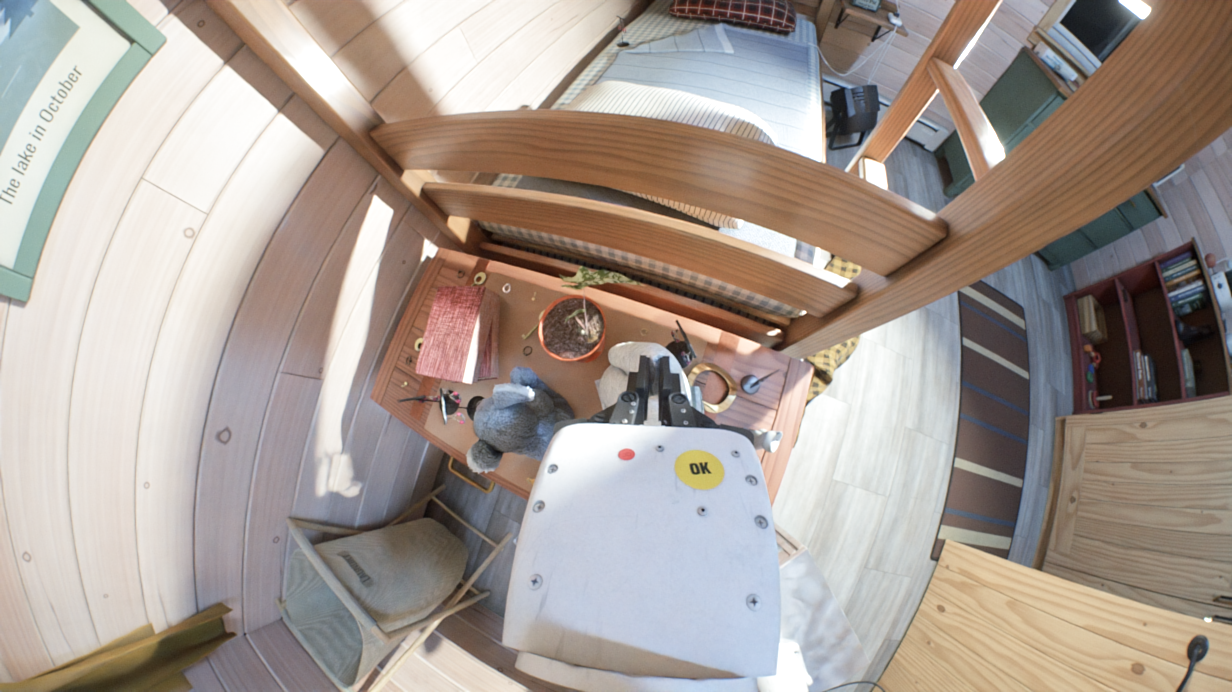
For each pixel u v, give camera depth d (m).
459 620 0.775
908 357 0.896
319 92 0.247
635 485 0.098
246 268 0.294
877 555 0.752
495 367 0.558
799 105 0.644
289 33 0.155
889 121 0.374
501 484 0.524
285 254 0.356
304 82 0.219
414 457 0.897
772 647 0.051
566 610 0.063
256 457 0.371
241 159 0.221
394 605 0.451
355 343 0.576
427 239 0.685
